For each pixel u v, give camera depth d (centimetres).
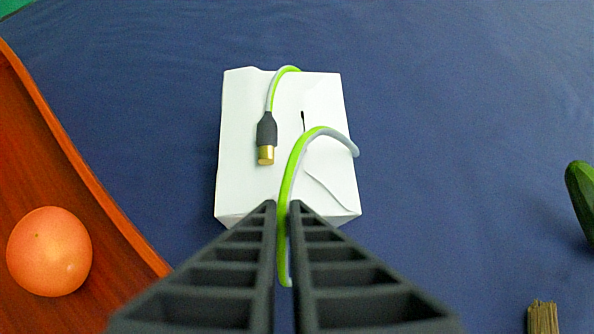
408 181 31.9
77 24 39.0
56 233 19.6
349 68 38.2
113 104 32.9
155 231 27.3
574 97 42.6
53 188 26.9
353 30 41.7
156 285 7.7
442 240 29.3
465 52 42.9
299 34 40.2
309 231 11.9
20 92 31.7
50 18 39.5
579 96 43.0
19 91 31.8
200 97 34.3
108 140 30.9
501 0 53.7
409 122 35.4
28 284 18.1
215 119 33.1
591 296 27.4
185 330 6.1
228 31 39.4
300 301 7.6
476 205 31.4
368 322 8.0
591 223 26.4
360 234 29.0
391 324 8.0
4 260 23.0
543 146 36.5
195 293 7.6
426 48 41.9
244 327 7.9
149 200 28.5
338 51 39.4
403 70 39.1
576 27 54.1
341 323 7.9
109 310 22.8
